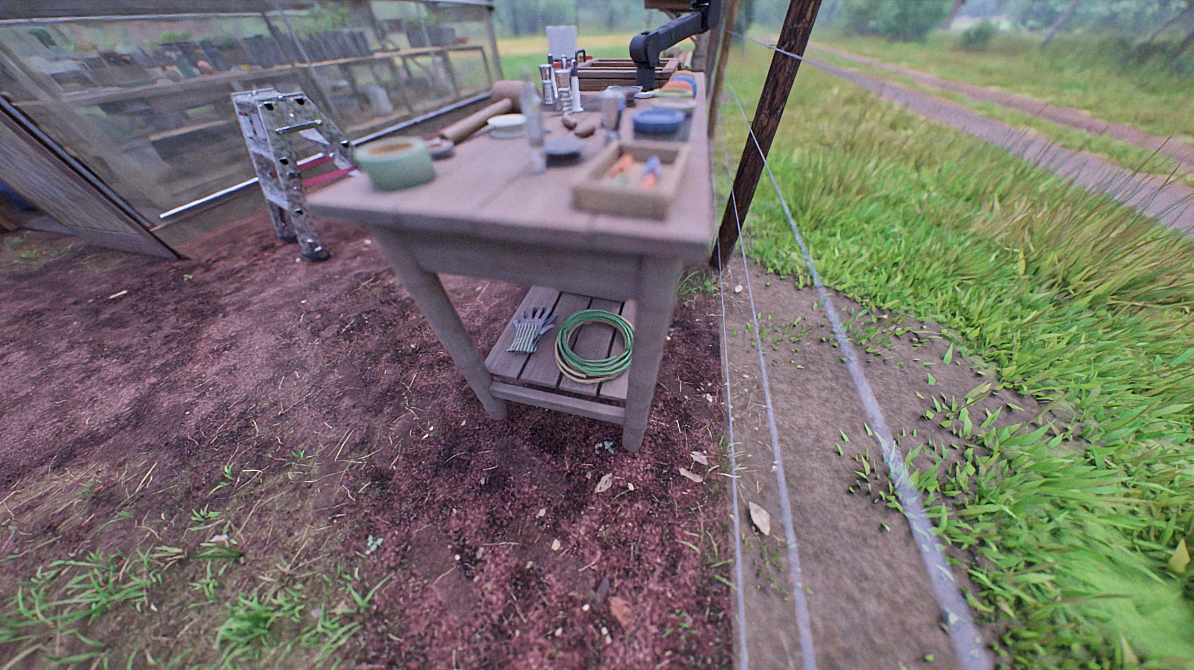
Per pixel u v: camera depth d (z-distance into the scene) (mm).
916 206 2049
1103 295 1377
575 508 841
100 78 1724
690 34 904
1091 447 926
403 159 424
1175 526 738
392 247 520
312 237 1708
